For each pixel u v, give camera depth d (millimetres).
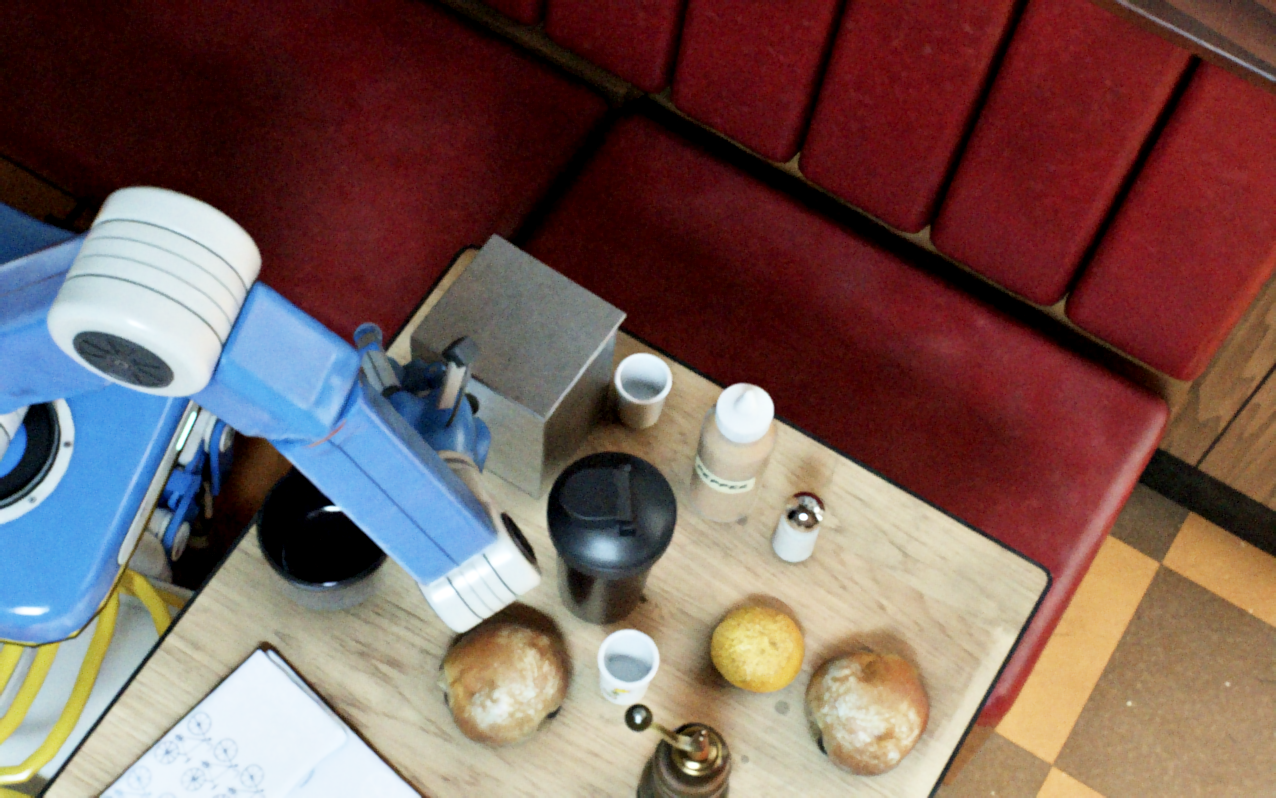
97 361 1229
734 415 1674
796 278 2262
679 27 2241
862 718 1692
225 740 1691
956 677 1775
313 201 2260
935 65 2045
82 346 1215
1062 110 2000
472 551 1427
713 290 2248
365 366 1602
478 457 1589
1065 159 2050
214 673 1730
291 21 2358
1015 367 2234
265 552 1687
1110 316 2199
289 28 2354
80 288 1189
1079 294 2204
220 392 1251
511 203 2278
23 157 2279
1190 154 1954
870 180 2238
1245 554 2663
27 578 1529
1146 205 2039
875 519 1832
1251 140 1900
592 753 1723
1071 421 2211
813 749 1738
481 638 1706
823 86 2168
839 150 2226
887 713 1693
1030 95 2007
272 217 2248
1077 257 2163
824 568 1808
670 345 2216
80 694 2075
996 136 2077
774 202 2301
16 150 2277
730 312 2238
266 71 2327
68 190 2280
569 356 1689
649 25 2236
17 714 2008
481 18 2387
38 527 1544
